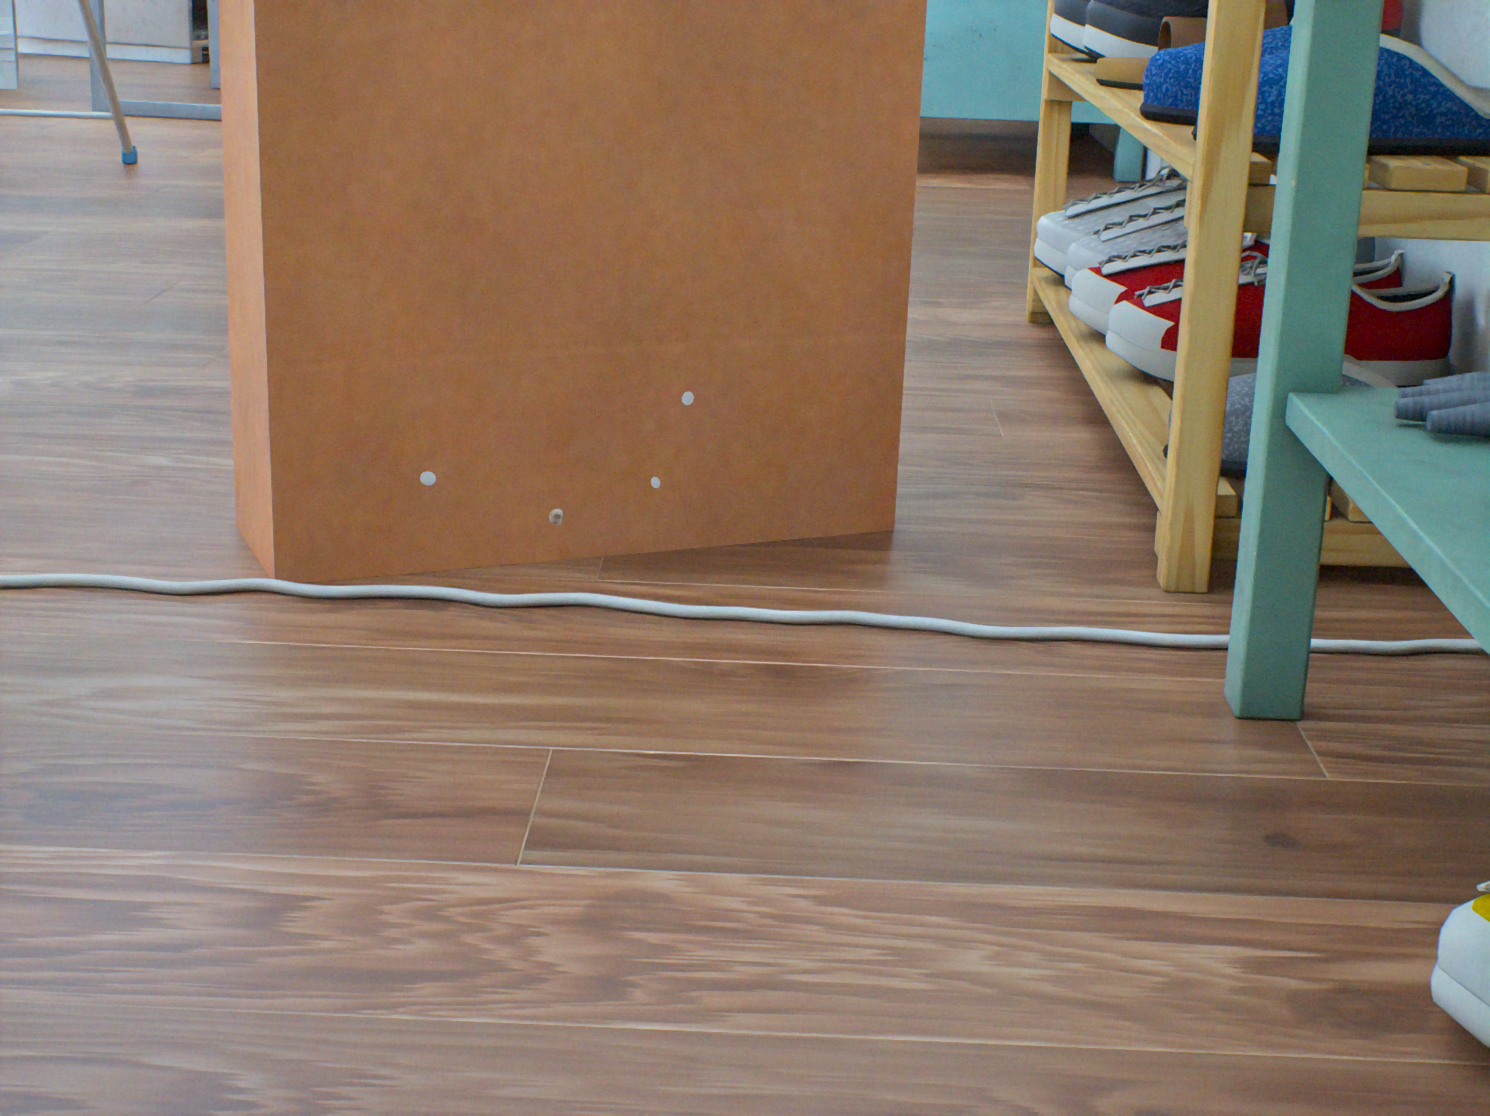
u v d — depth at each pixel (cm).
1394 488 98.7
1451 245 187.4
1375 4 111.2
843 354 151.0
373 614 135.3
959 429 186.1
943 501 164.2
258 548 144.5
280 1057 84.8
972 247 279.9
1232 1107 83.5
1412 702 126.3
